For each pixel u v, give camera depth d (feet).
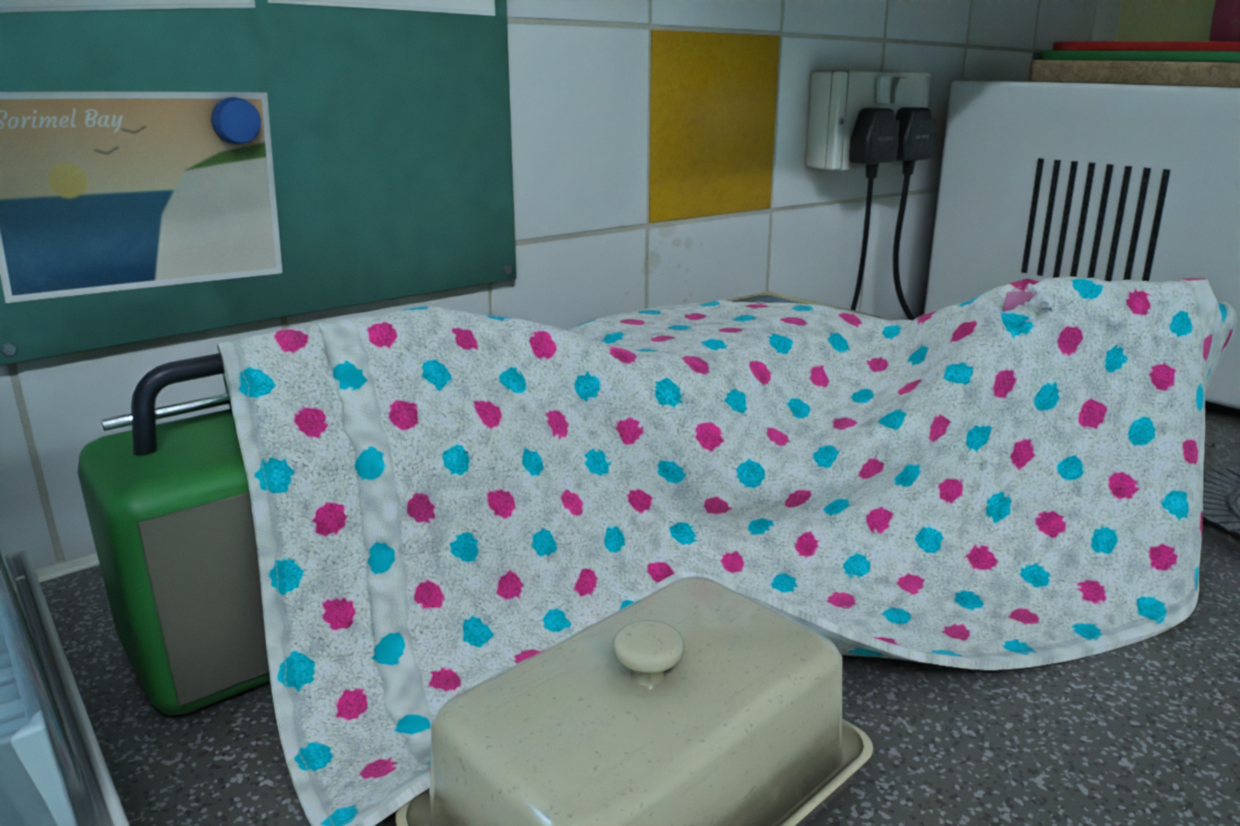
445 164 1.927
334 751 1.208
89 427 1.639
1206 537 1.798
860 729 1.209
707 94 2.383
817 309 1.879
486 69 1.924
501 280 2.102
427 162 1.899
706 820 0.974
